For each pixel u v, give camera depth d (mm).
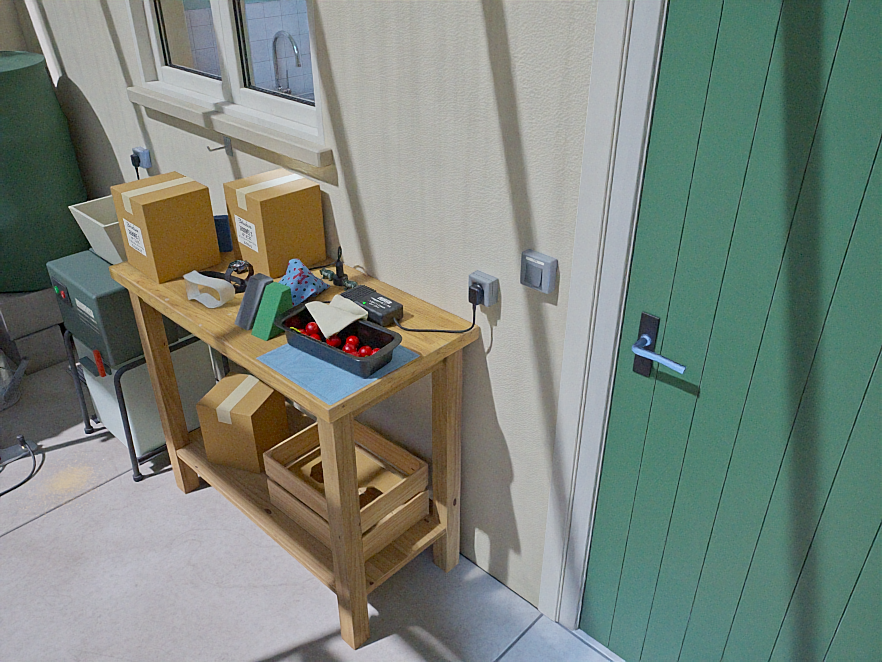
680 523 1716
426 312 1967
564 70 1455
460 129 1703
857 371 1296
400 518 2159
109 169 3196
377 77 1828
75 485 2666
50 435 2911
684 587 1785
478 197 1745
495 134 1637
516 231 1702
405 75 1759
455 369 1953
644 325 1569
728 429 1527
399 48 1740
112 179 3215
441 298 1978
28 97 2878
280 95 2251
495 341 1894
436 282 1968
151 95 2583
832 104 1164
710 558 1693
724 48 1246
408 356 1779
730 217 1351
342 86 1932
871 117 1134
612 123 1418
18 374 2911
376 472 2288
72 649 2089
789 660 1646
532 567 2153
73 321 2583
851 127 1158
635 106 1381
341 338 1840
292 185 2114
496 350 1904
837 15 1114
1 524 2501
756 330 1400
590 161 1484
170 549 2407
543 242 1658
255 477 2410
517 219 1686
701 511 1659
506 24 1508
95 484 2670
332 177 2111
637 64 1347
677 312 1506
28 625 2157
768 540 1563
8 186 2915
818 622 1553
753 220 1323
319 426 1718
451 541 2270
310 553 2133
